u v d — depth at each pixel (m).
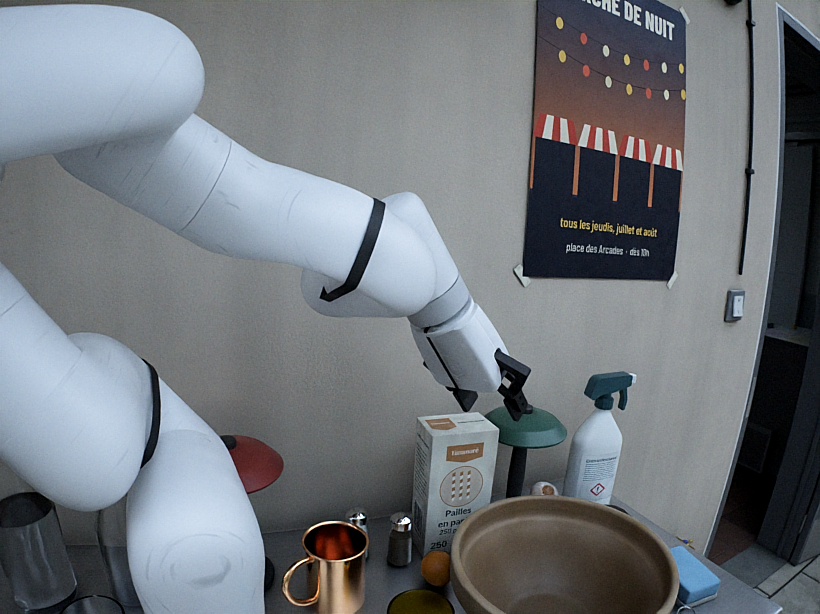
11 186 0.496
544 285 0.852
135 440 0.260
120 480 0.245
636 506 1.096
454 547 0.539
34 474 0.216
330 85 0.647
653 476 1.101
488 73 0.740
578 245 0.866
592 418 0.808
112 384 0.264
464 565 0.553
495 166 0.773
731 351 1.154
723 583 0.607
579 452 0.799
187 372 0.634
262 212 0.339
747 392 1.233
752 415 2.153
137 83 0.217
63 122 0.190
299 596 0.586
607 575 0.586
